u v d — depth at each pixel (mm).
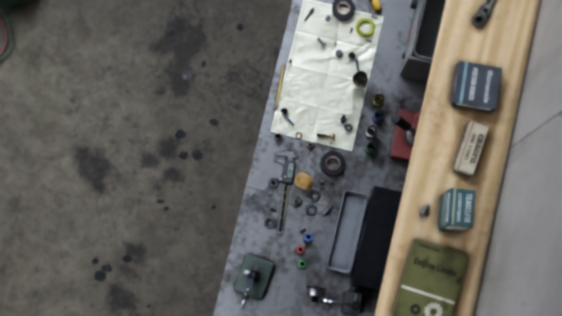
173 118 3995
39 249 3913
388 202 2985
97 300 3881
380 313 2489
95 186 3952
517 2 2616
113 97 4009
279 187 3043
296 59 3106
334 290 2994
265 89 4013
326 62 3105
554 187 2006
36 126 3991
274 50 4039
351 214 3029
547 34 2438
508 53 2594
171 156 3971
